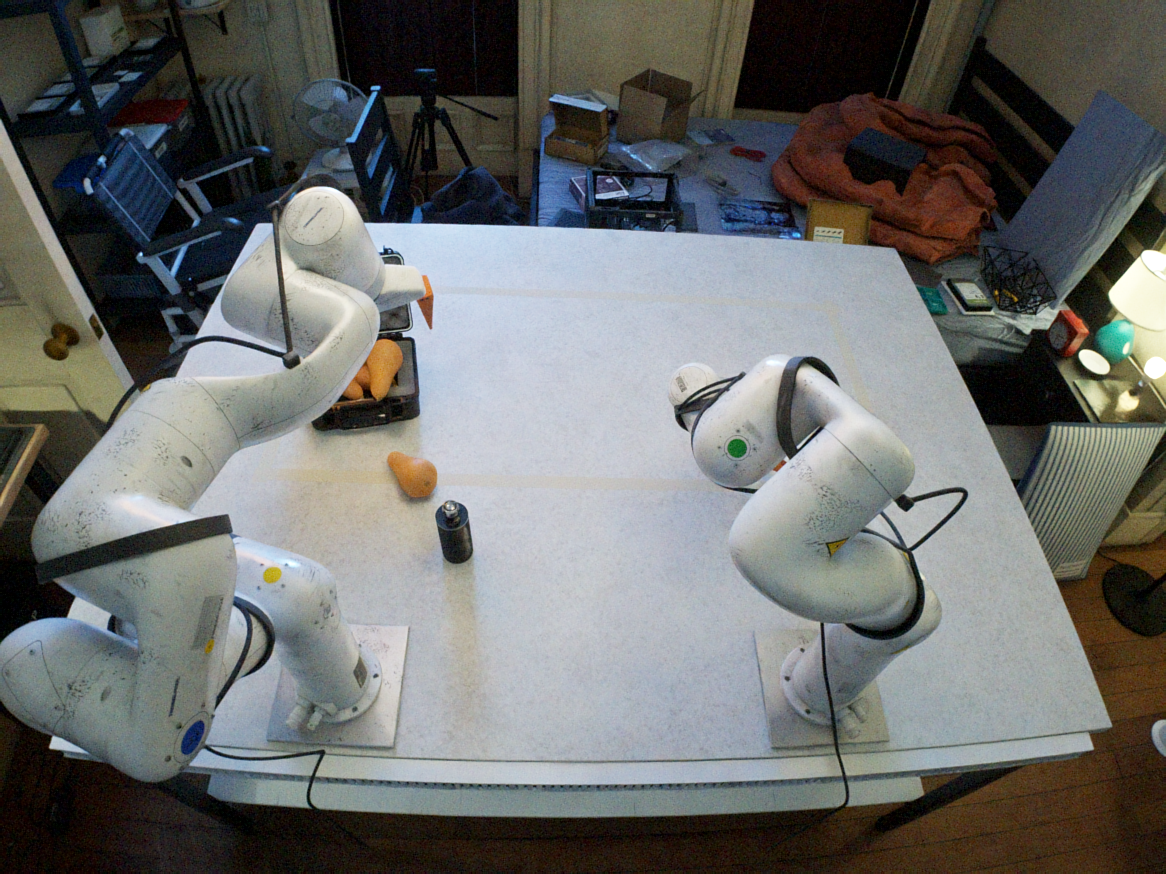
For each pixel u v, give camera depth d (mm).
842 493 542
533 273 1601
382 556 1103
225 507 1141
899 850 1618
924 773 956
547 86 3015
